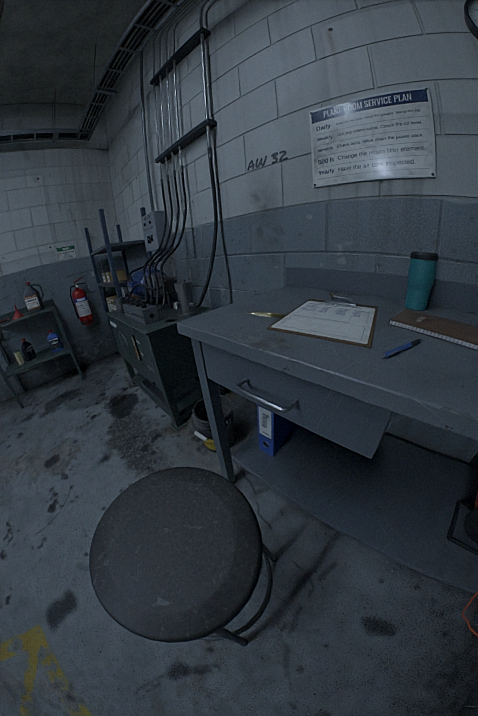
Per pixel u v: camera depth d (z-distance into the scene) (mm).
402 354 330
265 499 865
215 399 701
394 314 524
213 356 550
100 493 875
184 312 1196
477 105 251
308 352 365
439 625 265
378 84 396
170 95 921
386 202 583
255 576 242
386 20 222
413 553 419
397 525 513
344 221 705
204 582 229
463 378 247
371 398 274
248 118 737
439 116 347
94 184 1757
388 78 365
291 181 766
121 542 275
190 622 175
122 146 1484
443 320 434
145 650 311
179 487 384
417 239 567
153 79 866
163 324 1093
